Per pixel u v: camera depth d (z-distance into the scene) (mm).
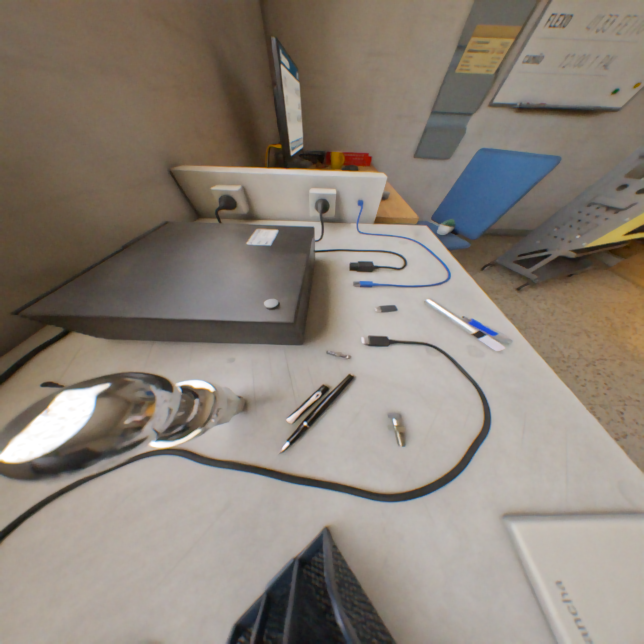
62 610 112
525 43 970
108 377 76
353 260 405
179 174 451
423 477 158
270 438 175
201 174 449
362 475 158
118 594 116
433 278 366
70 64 273
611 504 150
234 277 215
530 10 875
